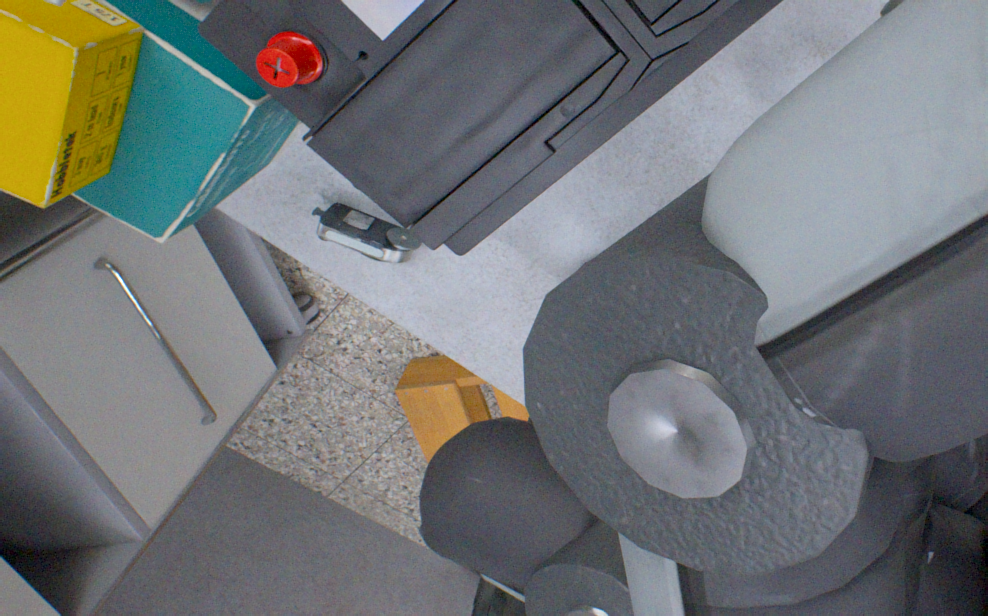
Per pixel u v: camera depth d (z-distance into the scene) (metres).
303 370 1.615
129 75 0.375
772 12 0.525
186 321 1.135
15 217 1.030
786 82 0.552
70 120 0.347
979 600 0.066
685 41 0.345
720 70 0.545
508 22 0.337
